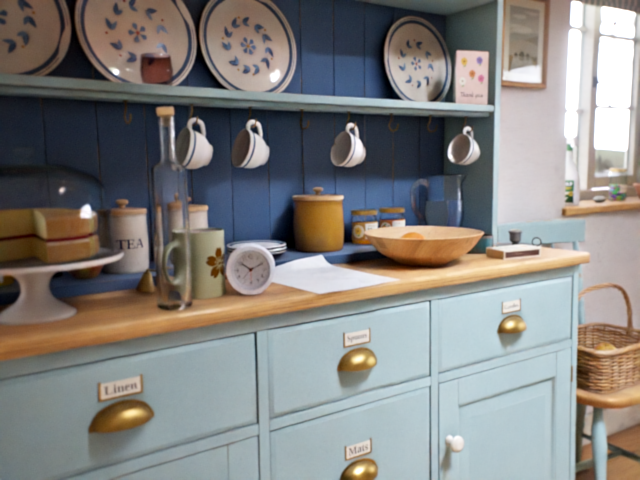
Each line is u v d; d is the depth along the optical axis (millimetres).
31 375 951
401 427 1387
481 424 1539
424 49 1907
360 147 1567
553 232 2256
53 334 944
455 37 1937
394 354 1357
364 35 1792
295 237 1626
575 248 2286
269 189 1661
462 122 1938
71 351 977
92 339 973
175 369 1075
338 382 1277
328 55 1729
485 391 1536
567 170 2463
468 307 1476
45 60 1300
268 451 1196
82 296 1214
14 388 937
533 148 2272
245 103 1401
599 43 2791
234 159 1450
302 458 1242
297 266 1475
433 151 1982
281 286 1278
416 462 1422
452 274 1410
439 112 1736
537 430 1666
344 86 1768
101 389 1007
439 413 1451
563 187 2394
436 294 1414
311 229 1588
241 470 1166
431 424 1440
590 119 2775
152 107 1467
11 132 1310
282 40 1622
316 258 1519
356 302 1286
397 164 1903
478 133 1889
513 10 2134
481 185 1894
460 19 1916
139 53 1416
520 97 2208
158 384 1060
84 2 1348
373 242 1501
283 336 1192
